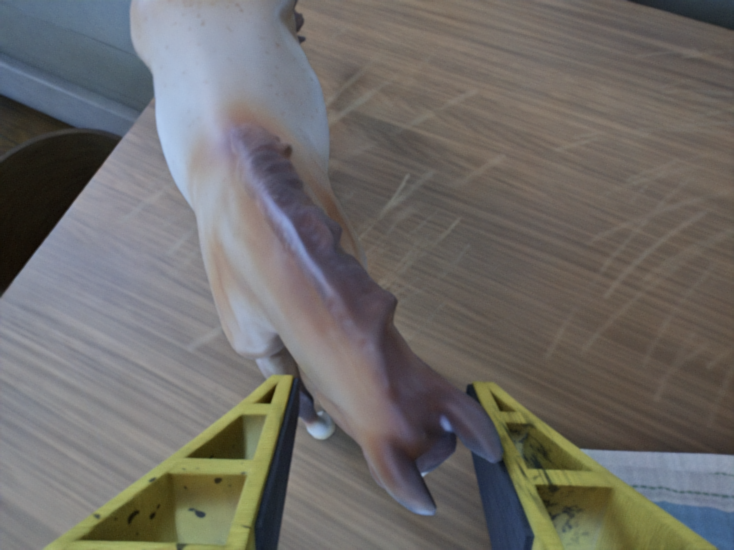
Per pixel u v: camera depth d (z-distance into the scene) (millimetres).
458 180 261
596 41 286
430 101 279
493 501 78
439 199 258
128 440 226
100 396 234
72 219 268
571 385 223
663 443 212
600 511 73
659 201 250
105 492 220
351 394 79
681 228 245
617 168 258
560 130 268
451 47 291
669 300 233
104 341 243
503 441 80
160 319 245
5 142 1014
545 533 62
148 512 69
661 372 222
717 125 263
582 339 229
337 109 281
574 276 240
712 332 227
